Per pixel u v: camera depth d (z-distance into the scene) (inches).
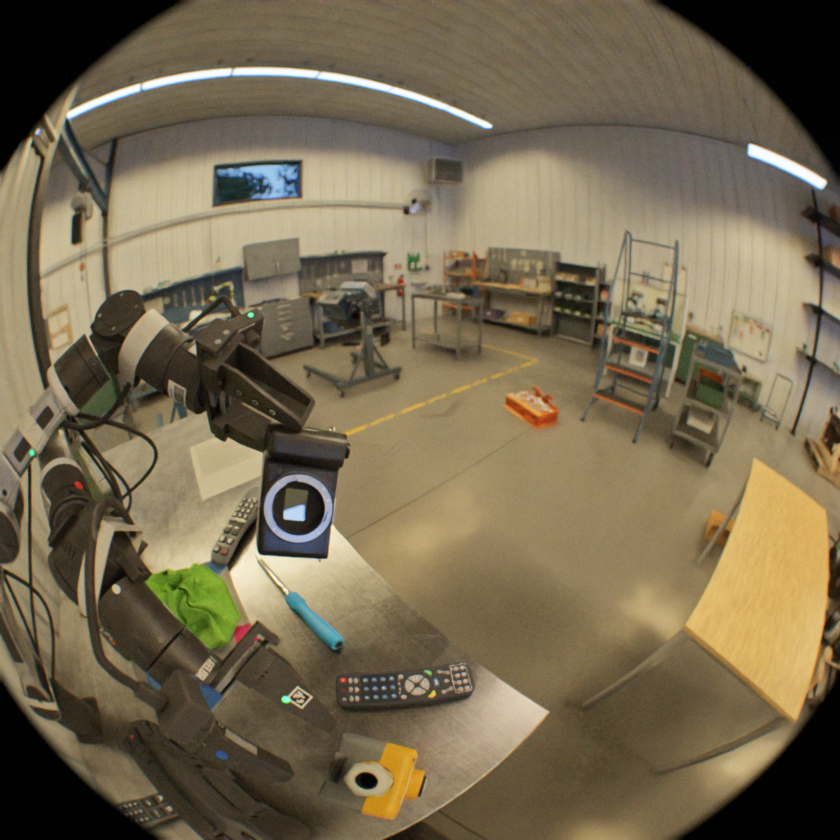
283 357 189.98
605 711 28.56
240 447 32.02
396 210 220.92
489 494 78.39
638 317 103.28
